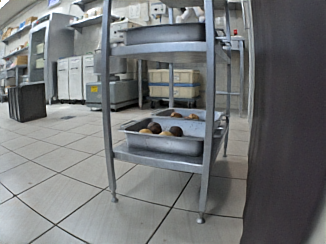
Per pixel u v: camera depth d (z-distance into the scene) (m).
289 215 0.129
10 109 2.224
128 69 2.910
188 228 0.599
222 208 0.695
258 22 0.565
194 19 2.783
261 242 0.192
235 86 2.791
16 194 0.682
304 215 0.098
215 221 0.625
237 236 0.536
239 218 0.625
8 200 0.624
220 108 2.849
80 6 3.327
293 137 0.154
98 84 2.493
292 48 0.154
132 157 0.690
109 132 0.686
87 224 0.594
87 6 3.414
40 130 1.709
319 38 0.088
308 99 0.118
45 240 0.474
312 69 0.107
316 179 0.092
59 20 3.146
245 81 2.718
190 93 2.537
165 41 0.618
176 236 0.563
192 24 0.569
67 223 0.581
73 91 3.191
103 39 0.615
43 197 0.707
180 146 0.671
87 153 1.221
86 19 3.038
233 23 2.586
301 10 0.104
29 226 0.516
